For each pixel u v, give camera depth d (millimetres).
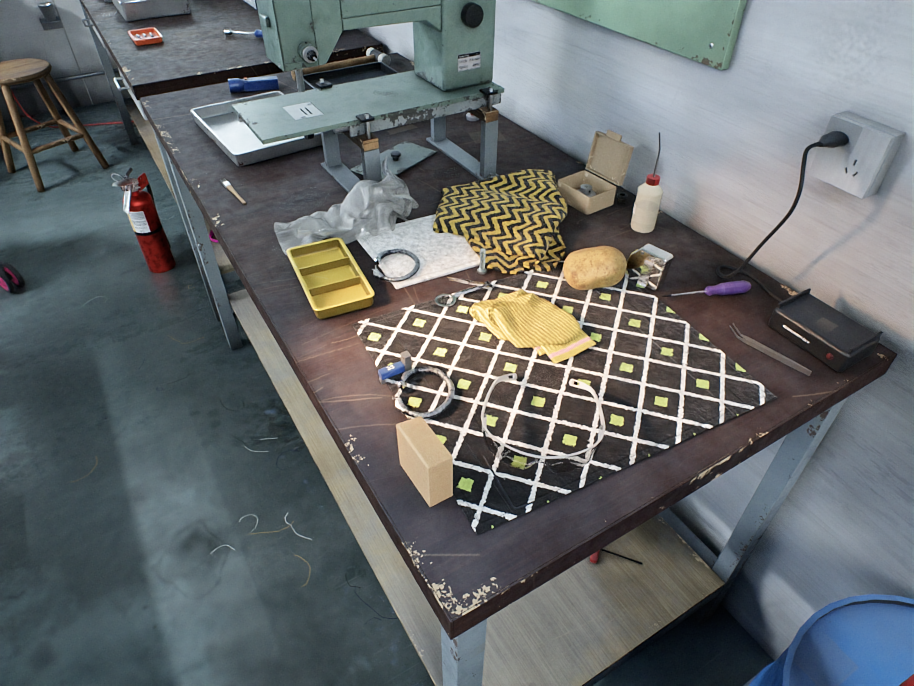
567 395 815
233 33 2027
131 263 2526
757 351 887
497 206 1116
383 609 1468
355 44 1946
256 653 1389
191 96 1605
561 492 702
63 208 2854
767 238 895
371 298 941
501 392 818
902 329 888
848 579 1128
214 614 1454
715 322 935
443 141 1394
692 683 1350
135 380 2027
